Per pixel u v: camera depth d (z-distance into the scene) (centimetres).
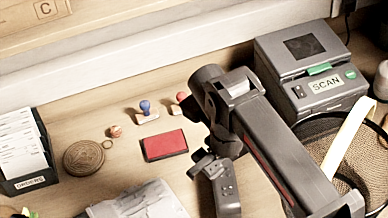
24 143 105.4
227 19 114.6
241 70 69.0
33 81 108.2
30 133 104.9
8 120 108.1
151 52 114.1
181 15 115.6
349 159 107.8
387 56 128.0
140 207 102.4
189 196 105.9
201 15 116.1
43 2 76.8
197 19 115.3
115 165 113.1
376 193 101.1
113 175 111.3
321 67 107.5
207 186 107.1
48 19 79.5
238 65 130.7
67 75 110.4
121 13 79.4
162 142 114.5
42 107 118.4
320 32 114.5
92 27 79.4
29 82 108.0
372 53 129.3
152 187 105.5
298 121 96.5
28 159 107.1
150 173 110.7
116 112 123.8
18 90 108.5
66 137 119.9
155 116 120.1
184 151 112.7
